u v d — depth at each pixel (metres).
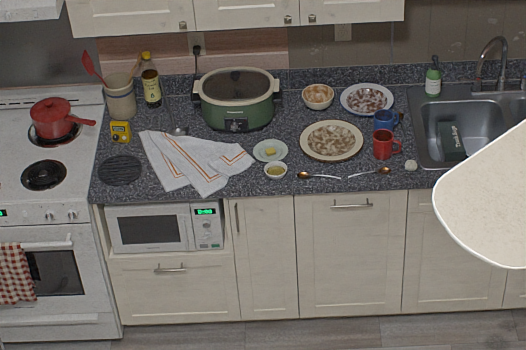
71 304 4.016
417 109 3.929
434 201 0.975
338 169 3.683
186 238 3.803
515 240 0.952
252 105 3.770
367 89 4.026
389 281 4.030
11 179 3.746
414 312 4.287
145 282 4.037
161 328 4.313
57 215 3.682
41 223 3.703
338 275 4.014
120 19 3.460
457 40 3.934
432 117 4.005
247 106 3.767
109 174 3.712
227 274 3.994
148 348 4.231
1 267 3.767
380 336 4.208
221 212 3.854
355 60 3.999
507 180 1.001
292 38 3.926
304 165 3.711
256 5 3.431
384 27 3.892
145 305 4.135
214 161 3.744
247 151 3.794
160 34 3.921
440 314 4.280
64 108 3.883
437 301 4.118
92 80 4.063
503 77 3.934
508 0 3.807
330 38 3.926
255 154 3.754
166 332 4.294
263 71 3.896
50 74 4.040
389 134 3.699
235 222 3.794
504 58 3.872
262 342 4.221
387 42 3.940
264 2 3.425
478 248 0.942
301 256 3.925
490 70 4.019
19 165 3.808
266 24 3.479
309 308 4.141
